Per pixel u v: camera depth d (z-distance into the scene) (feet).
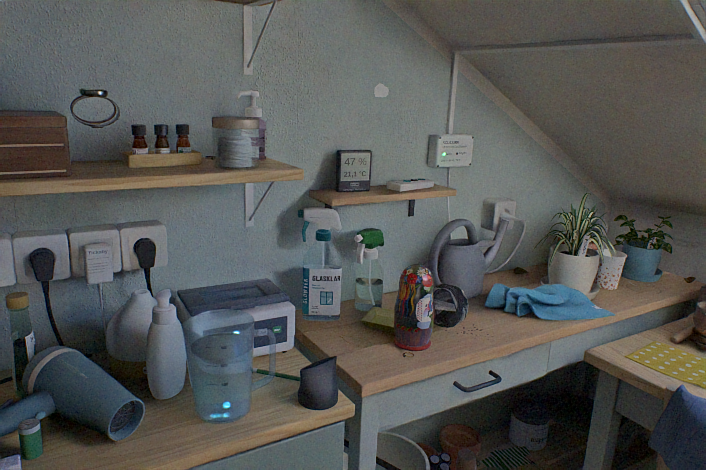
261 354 3.377
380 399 3.379
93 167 2.950
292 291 4.130
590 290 4.789
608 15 3.023
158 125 3.051
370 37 3.949
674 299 4.787
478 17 3.724
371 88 4.056
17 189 2.477
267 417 2.803
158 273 3.569
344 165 3.882
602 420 4.096
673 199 5.129
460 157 4.513
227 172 2.971
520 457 5.245
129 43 3.155
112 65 3.138
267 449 2.729
